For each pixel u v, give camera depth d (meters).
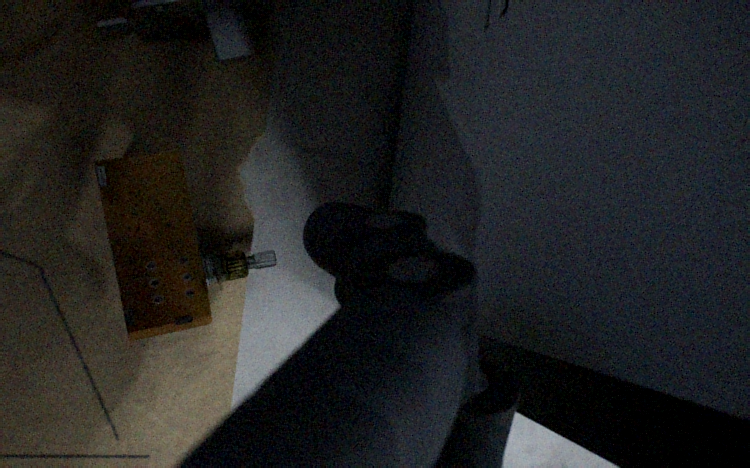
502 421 0.070
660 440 0.088
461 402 0.057
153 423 0.180
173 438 0.181
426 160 0.163
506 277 0.111
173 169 0.159
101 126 0.177
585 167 0.092
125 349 0.178
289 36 0.197
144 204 0.156
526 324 0.102
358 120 0.204
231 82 0.189
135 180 0.156
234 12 0.174
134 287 0.155
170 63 0.183
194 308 0.160
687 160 0.072
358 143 0.204
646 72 0.082
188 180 0.185
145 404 0.179
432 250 0.063
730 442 0.077
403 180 0.180
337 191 0.202
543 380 0.119
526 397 0.124
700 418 0.082
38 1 0.172
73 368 0.173
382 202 0.207
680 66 0.076
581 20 0.099
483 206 0.125
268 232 0.194
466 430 0.065
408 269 0.058
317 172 0.199
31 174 0.170
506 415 0.070
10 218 0.168
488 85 0.131
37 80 0.171
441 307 0.051
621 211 0.083
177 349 0.182
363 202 0.205
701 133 0.071
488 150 0.126
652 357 0.073
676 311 0.071
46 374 0.171
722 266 0.065
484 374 0.076
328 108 0.201
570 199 0.095
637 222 0.079
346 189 0.203
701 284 0.068
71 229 0.173
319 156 0.200
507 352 0.134
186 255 0.159
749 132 0.064
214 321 0.185
